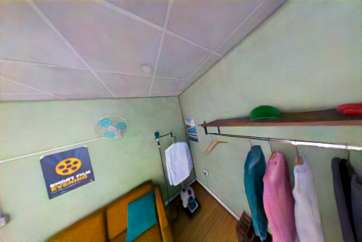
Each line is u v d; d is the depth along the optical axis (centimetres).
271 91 69.5
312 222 33.5
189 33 62.1
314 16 48.4
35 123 100.7
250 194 51.8
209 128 142.4
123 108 151.3
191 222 136.2
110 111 140.8
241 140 99.1
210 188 175.2
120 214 114.1
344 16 42.0
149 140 169.6
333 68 46.7
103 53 62.8
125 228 113.2
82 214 112.6
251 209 53.7
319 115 43.0
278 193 47.3
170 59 84.1
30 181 94.9
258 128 82.3
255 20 63.3
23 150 94.7
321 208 59.3
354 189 30.1
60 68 67.3
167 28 55.5
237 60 86.5
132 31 52.8
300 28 52.9
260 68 72.6
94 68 74.6
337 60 45.4
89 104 127.9
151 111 178.3
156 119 182.3
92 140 124.6
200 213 145.8
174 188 187.4
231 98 99.7
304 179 39.3
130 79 102.9
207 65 109.5
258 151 69.6
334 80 47.1
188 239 118.0
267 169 48.4
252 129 86.9
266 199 44.0
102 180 126.6
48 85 82.8
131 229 103.2
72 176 111.4
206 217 138.3
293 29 55.1
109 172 131.8
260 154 71.0
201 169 191.7
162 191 172.6
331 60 46.7
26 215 91.5
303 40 52.8
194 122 178.8
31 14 37.6
